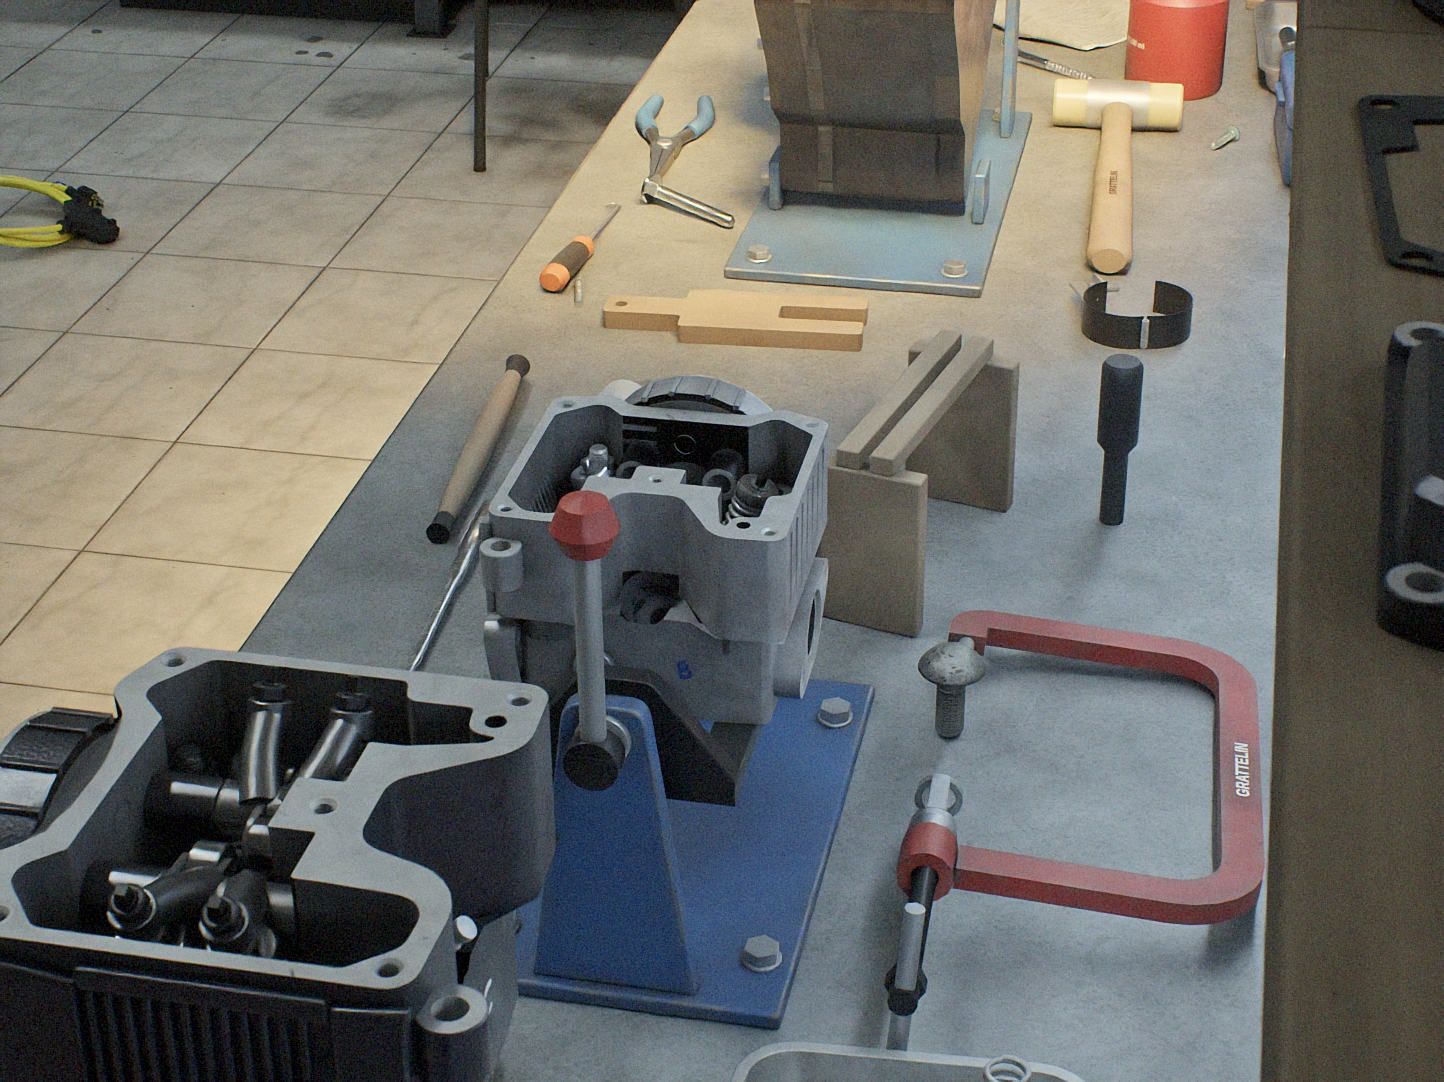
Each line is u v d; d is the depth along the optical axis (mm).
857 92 1638
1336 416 461
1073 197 1770
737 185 1798
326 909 571
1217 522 1361
